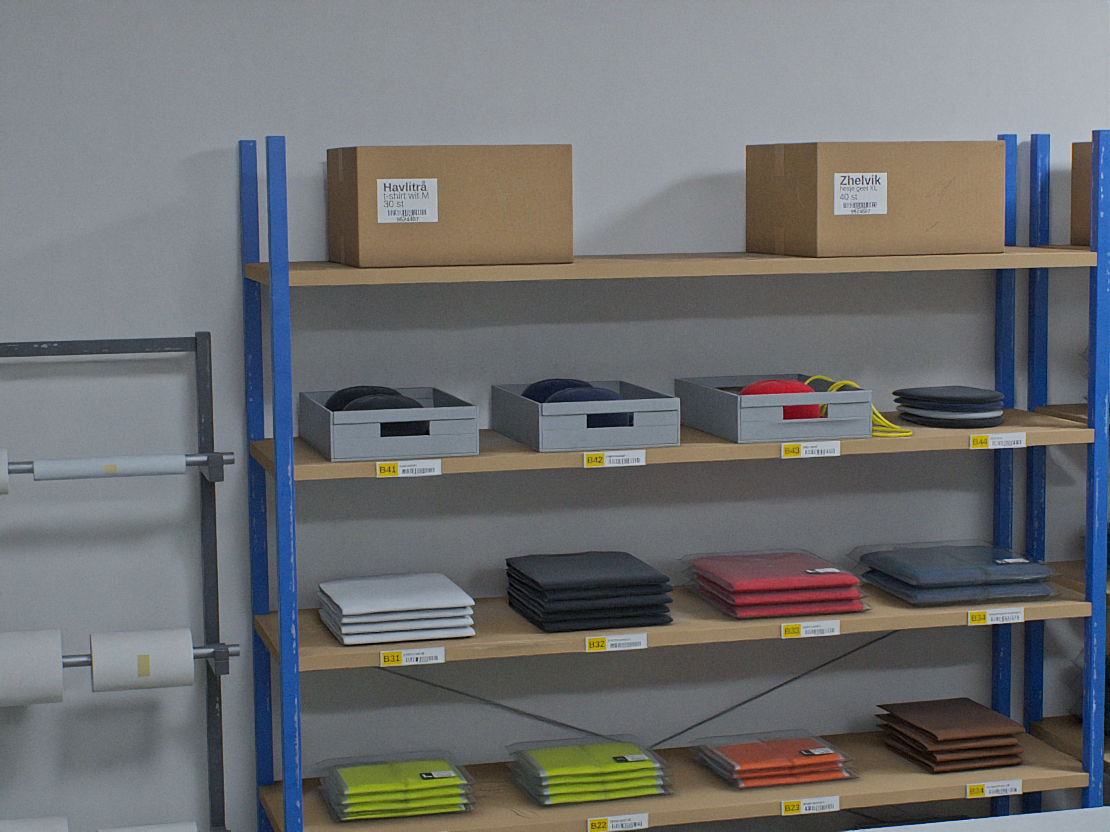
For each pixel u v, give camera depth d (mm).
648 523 4961
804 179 4547
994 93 5070
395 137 4721
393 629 4385
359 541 4793
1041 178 5062
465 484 4841
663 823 4510
